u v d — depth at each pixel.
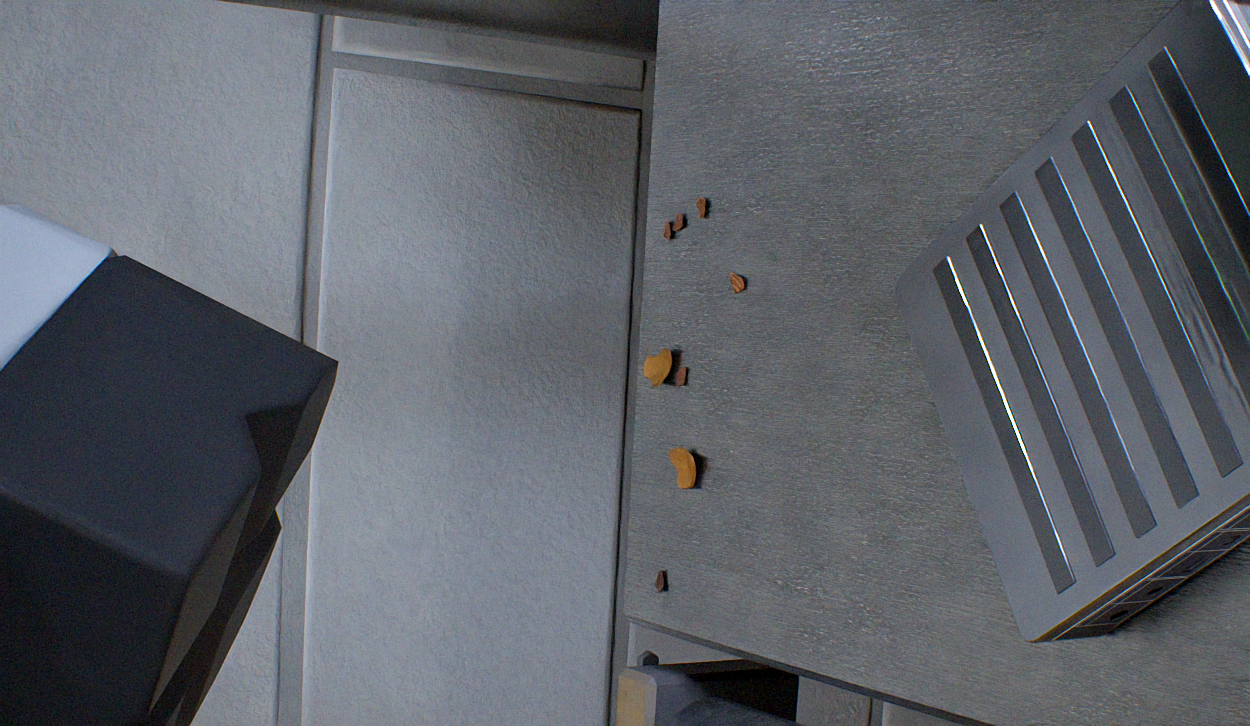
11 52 0.859
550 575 1.045
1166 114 0.447
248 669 0.948
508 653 1.033
